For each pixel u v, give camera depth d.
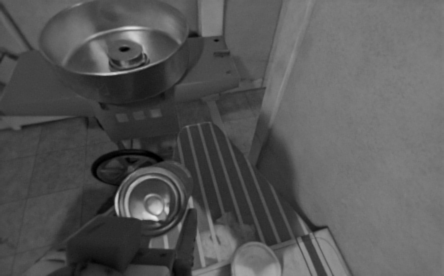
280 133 0.617
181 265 0.168
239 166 0.540
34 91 0.860
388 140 0.306
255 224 0.465
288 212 0.483
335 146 0.412
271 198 0.499
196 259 0.422
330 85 0.394
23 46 1.195
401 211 0.308
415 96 0.262
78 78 0.735
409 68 0.263
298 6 0.415
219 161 0.545
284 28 0.473
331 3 0.357
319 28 0.393
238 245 0.440
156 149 1.601
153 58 0.992
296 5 0.420
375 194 0.345
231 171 0.531
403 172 0.294
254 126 1.774
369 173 0.348
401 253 0.321
